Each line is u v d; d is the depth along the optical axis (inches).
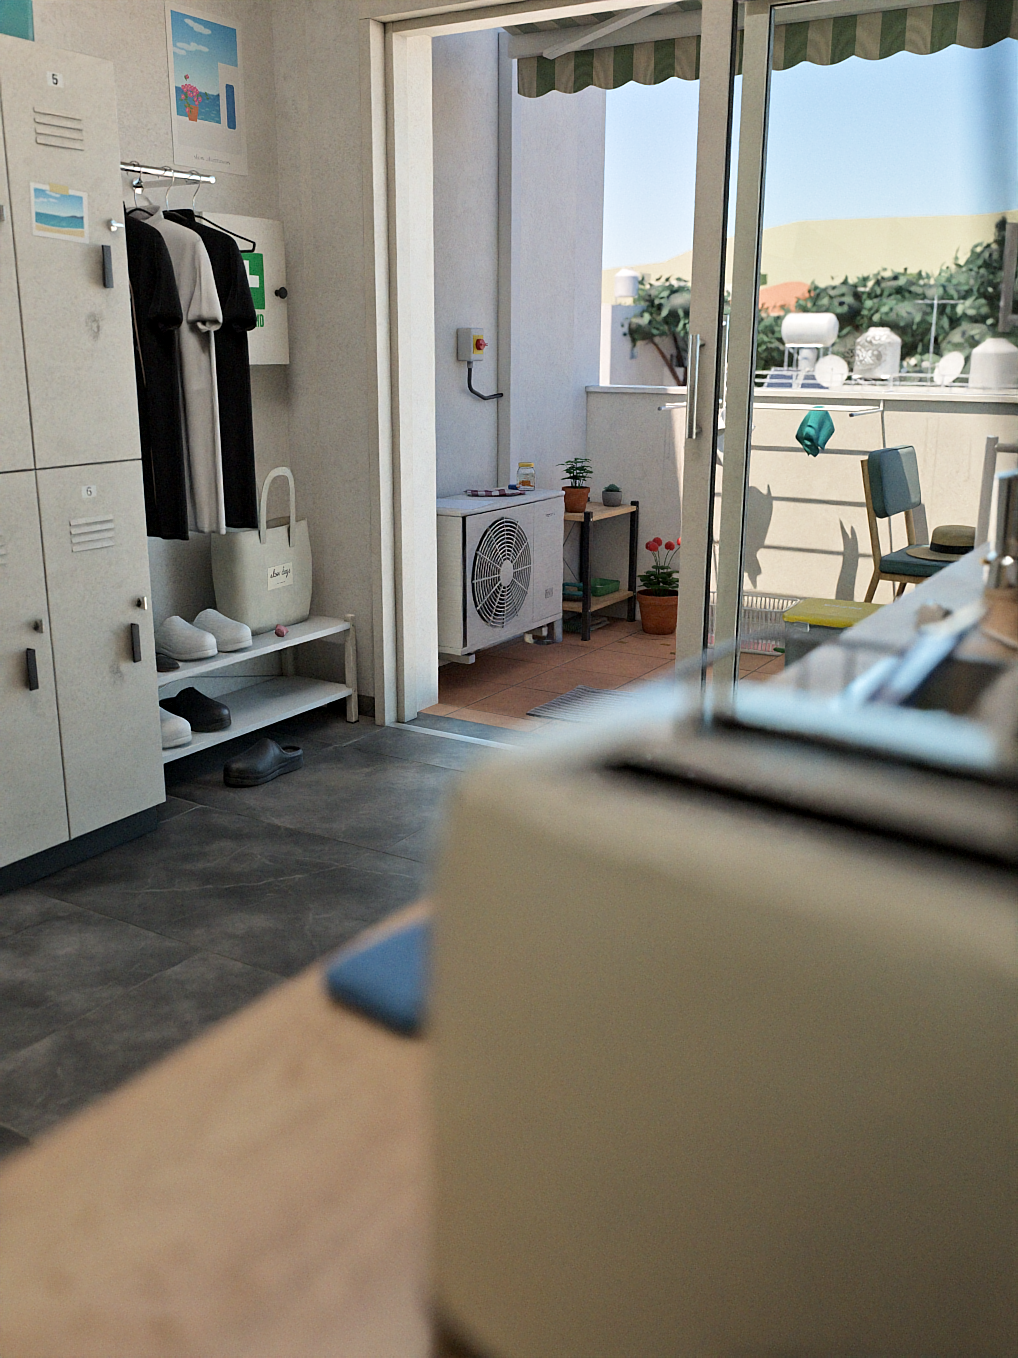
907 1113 10.52
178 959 99.20
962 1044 10.15
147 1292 16.57
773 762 14.48
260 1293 16.53
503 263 186.30
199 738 138.99
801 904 11.08
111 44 129.08
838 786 13.70
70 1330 15.93
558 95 194.84
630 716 16.37
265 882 113.36
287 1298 16.47
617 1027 12.40
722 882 11.57
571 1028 12.81
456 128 173.38
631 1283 12.89
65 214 104.60
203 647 136.92
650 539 216.11
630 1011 12.27
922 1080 10.40
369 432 150.26
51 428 106.45
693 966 11.72
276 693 156.83
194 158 140.54
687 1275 12.38
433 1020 14.72
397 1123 20.17
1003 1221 10.14
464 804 13.96
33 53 99.98
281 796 134.76
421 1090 21.06
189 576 149.07
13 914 106.85
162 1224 17.84
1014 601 61.09
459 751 149.77
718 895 11.56
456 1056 14.26
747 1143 11.62
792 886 11.29
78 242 106.14
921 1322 10.77
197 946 101.34
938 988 10.27
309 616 160.23
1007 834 12.38
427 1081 15.07
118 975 96.66
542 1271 13.75
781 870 11.62
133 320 118.36
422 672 165.52
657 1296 12.69
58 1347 15.66
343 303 151.44
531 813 13.11
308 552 155.23
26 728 108.61
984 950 10.15
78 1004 92.42
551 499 184.62
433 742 153.09
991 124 9.71
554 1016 12.95
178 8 135.67
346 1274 16.90
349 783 138.80
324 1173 18.95
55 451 107.13
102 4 127.47
